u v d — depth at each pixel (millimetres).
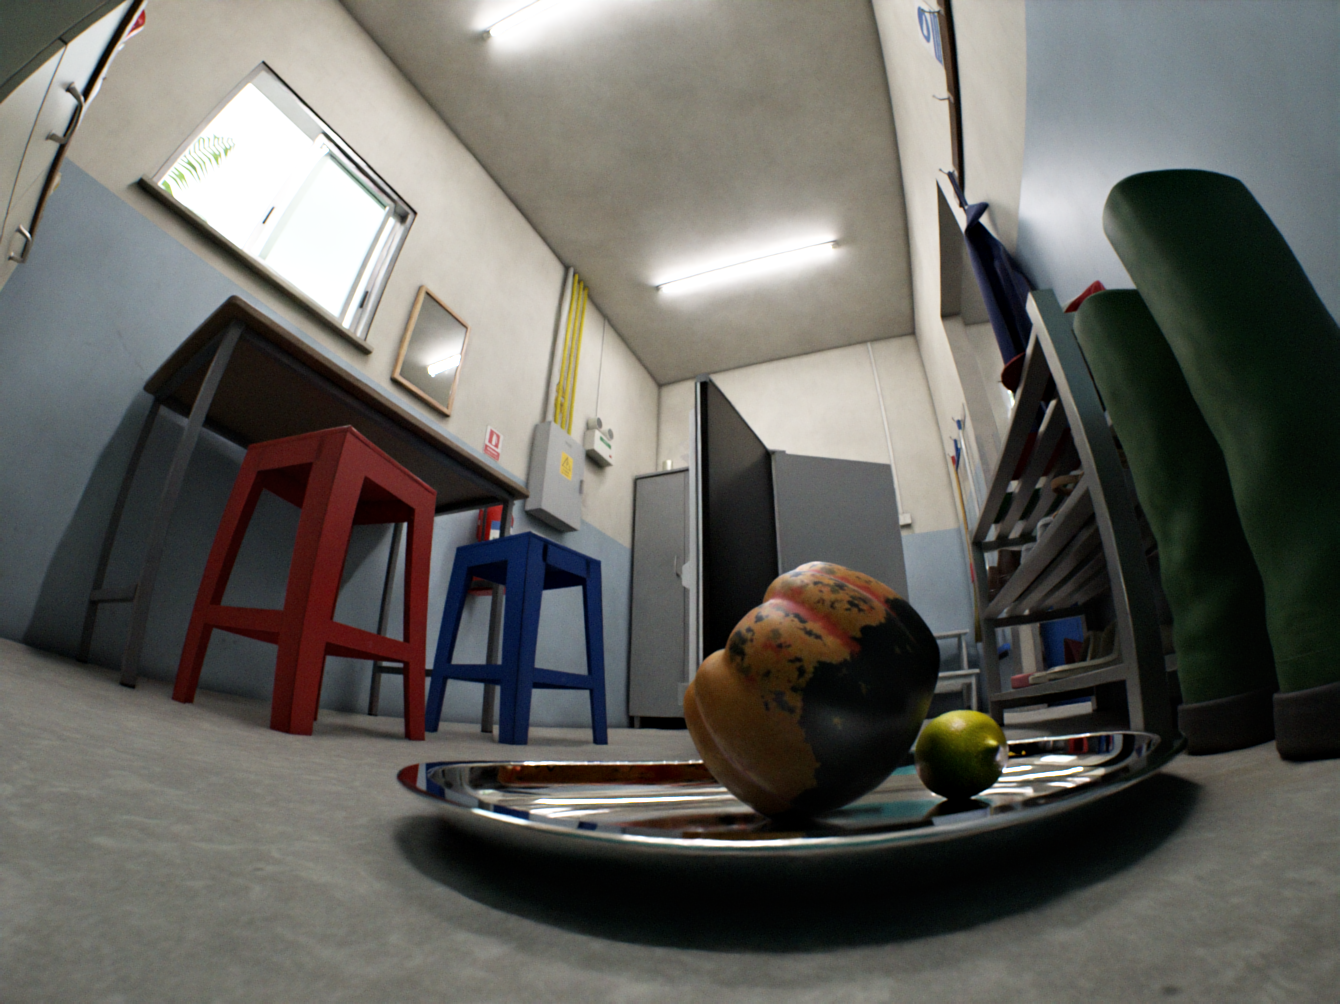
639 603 3560
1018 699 1082
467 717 2086
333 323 1680
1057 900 106
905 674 253
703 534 1147
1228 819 114
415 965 88
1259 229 187
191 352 932
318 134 1660
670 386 4650
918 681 253
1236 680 227
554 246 3231
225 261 1295
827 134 2420
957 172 1493
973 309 3557
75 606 831
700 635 1069
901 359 3864
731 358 4315
